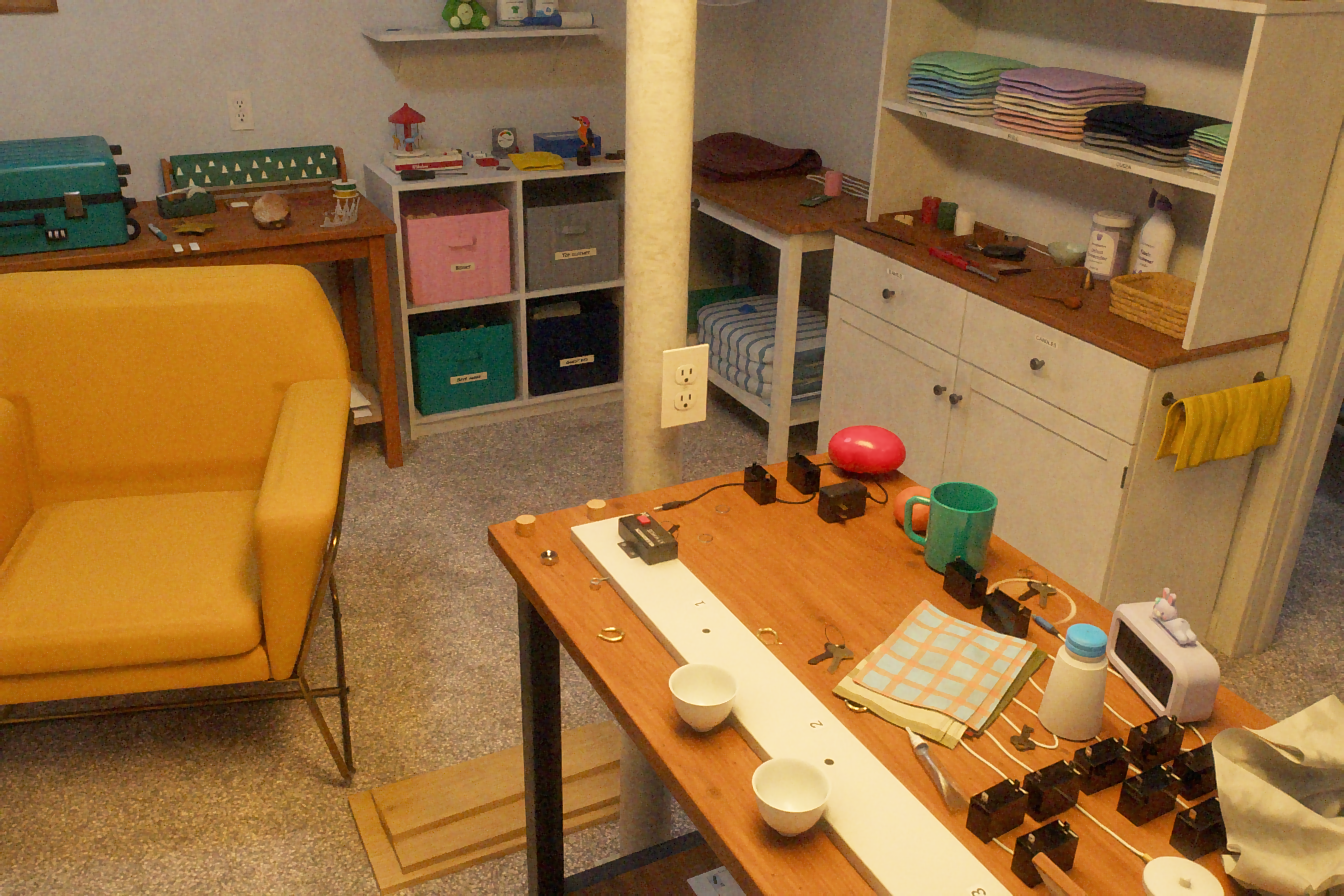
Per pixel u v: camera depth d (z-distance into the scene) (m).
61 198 2.911
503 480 3.534
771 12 4.038
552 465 3.633
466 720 2.518
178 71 3.361
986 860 1.028
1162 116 2.443
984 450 2.842
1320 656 2.802
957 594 1.401
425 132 3.754
